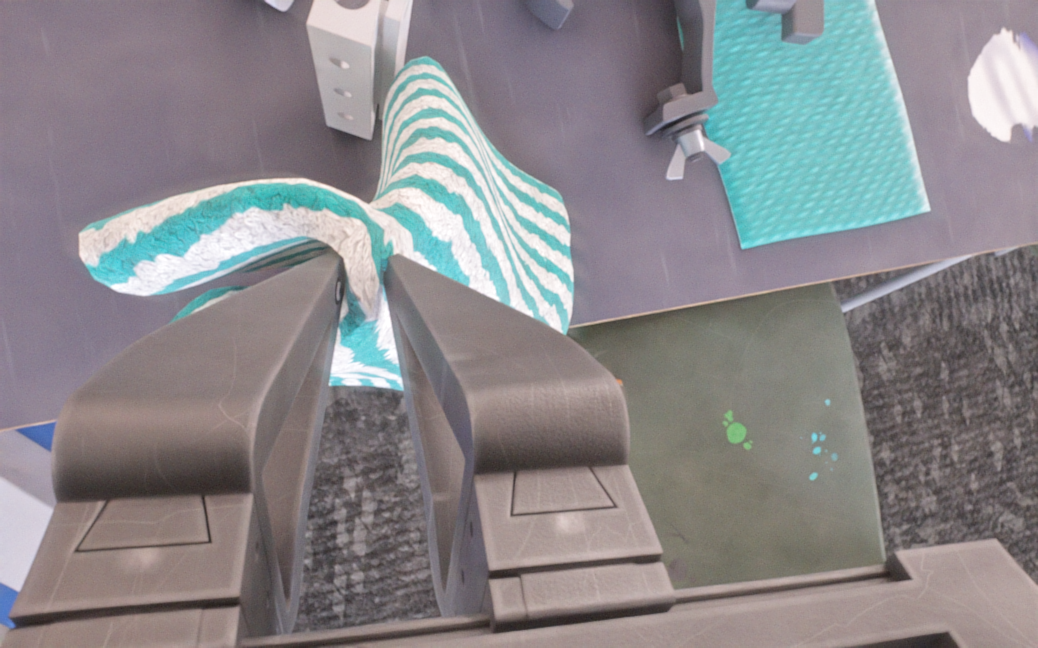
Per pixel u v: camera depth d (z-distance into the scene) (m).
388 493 0.926
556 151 0.315
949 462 1.132
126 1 0.275
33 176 0.267
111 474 0.066
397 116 0.208
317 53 0.215
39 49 0.268
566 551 0.069
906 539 1.113
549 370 0.081
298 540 0.102
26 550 0.547
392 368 0.220
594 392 0.078
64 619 0.058
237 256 0.149
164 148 0.278
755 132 0.337
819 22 0.325
